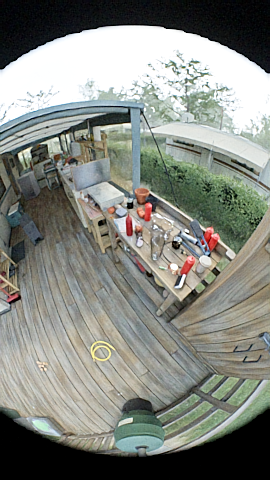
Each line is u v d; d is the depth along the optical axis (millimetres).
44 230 2455
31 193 3438
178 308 1462
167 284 813
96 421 402
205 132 3502
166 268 891
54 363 939
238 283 357
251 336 323
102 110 736
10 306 1339
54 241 2237
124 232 1127
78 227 2464
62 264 1910
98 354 1103
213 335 588
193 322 746
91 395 713
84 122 1873
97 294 1611
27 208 3157
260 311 280
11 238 2335
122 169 5414
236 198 2396
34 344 1052
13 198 3217
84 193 1876
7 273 1423
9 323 1150
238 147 2576
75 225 2507
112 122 1280
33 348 1008
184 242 1042
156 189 4404
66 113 608
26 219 1943
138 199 1351
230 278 387
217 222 3115
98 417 463
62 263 1922
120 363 1040
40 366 842
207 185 2914
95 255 2025
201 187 2864
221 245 905
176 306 1483
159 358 1068
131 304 1527
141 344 1195
